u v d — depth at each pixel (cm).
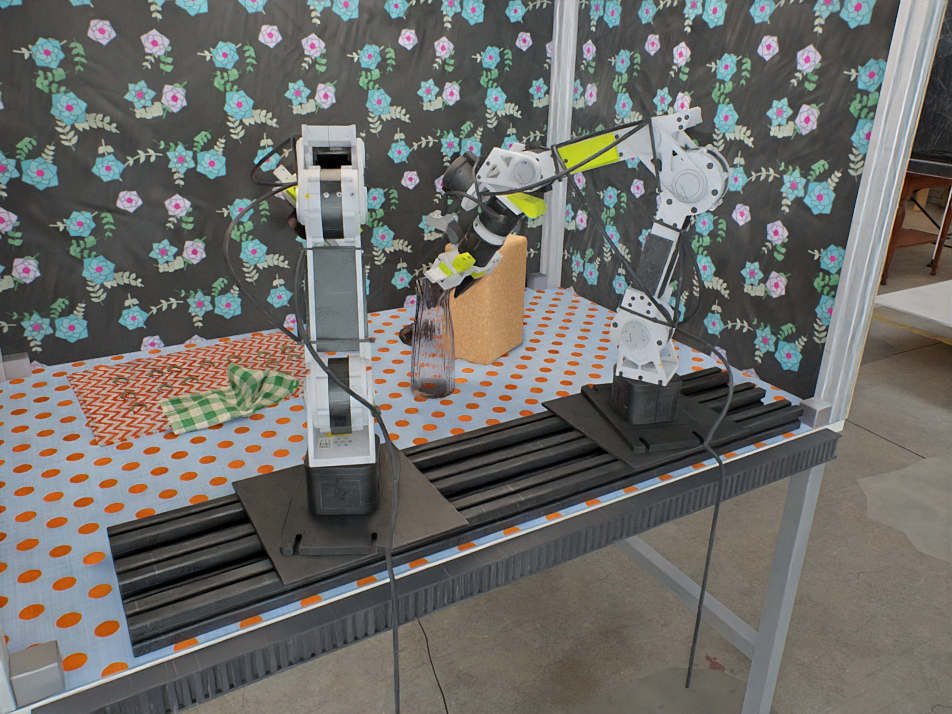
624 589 198.0
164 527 90.5
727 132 139.8
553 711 161.9
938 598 197.9
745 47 133.2
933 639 184.3
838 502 237.9
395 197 166.3
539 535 97.7
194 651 78.4
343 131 90.6
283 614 83.1
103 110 132.5
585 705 163.4
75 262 138.5
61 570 89.2
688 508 109.9
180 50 135.4
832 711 163.8
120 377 137.1
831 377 126.6
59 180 132.8
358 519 90.1
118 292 144.0
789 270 133.5
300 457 113.7
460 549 94.2
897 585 202.2
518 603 192.3
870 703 166.0
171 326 151.3
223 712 160.0
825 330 129.4
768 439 122.0
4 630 80.3
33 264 135.2
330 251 90.5
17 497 102.7
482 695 165.4
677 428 112.9
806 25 122.5
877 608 193.8
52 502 101.8
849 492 243.3
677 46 146.4
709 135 143.5
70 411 125.8
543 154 108.5
